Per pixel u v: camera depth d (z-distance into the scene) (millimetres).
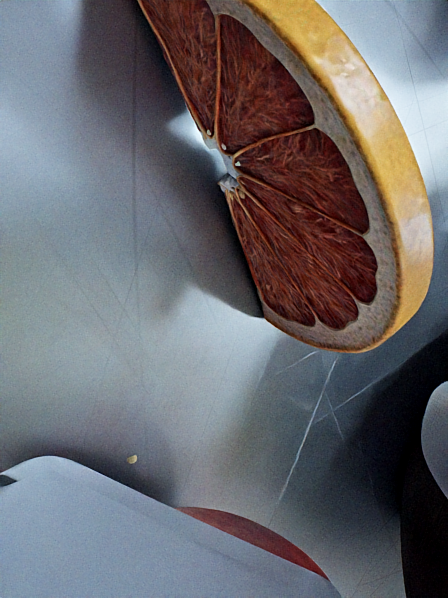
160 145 144
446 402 140
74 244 143
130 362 162
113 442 169
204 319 169
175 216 153
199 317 168
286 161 123
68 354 153
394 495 249
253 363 183
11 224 135
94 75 131
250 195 142
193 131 147
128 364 162
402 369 220
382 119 102
